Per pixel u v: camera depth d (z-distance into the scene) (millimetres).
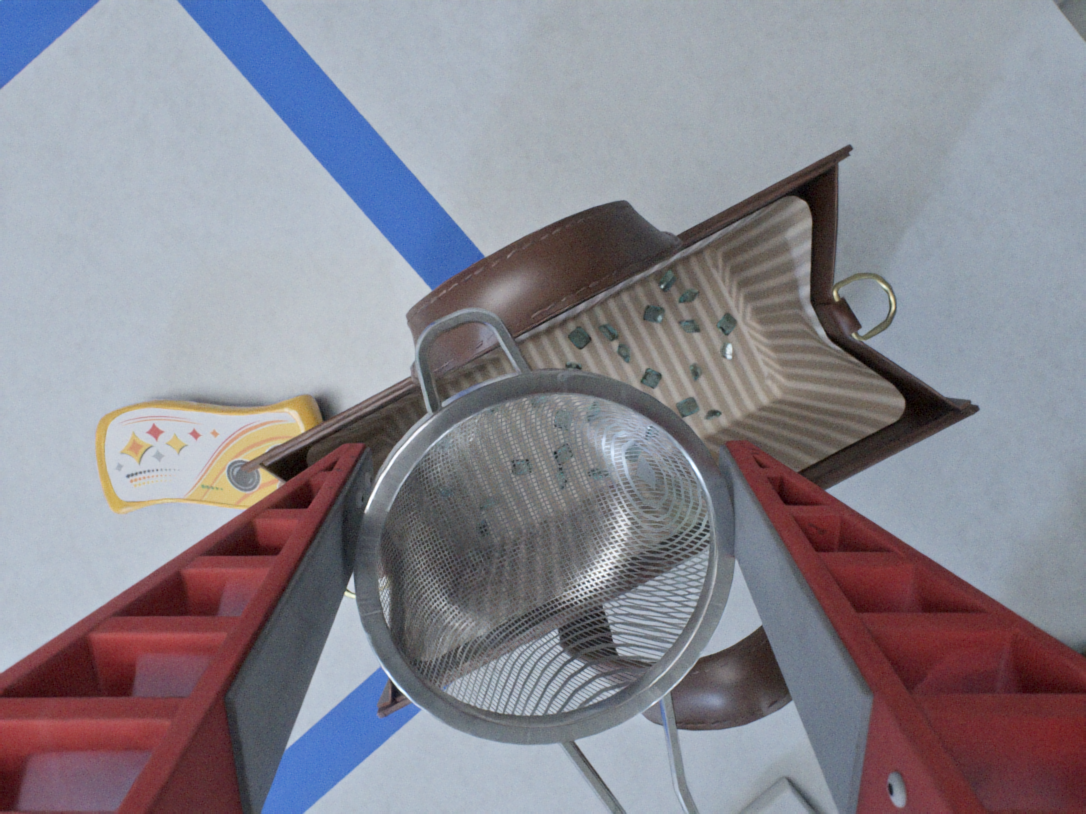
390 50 503
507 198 508
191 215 509
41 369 515
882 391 367
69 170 507
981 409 517
